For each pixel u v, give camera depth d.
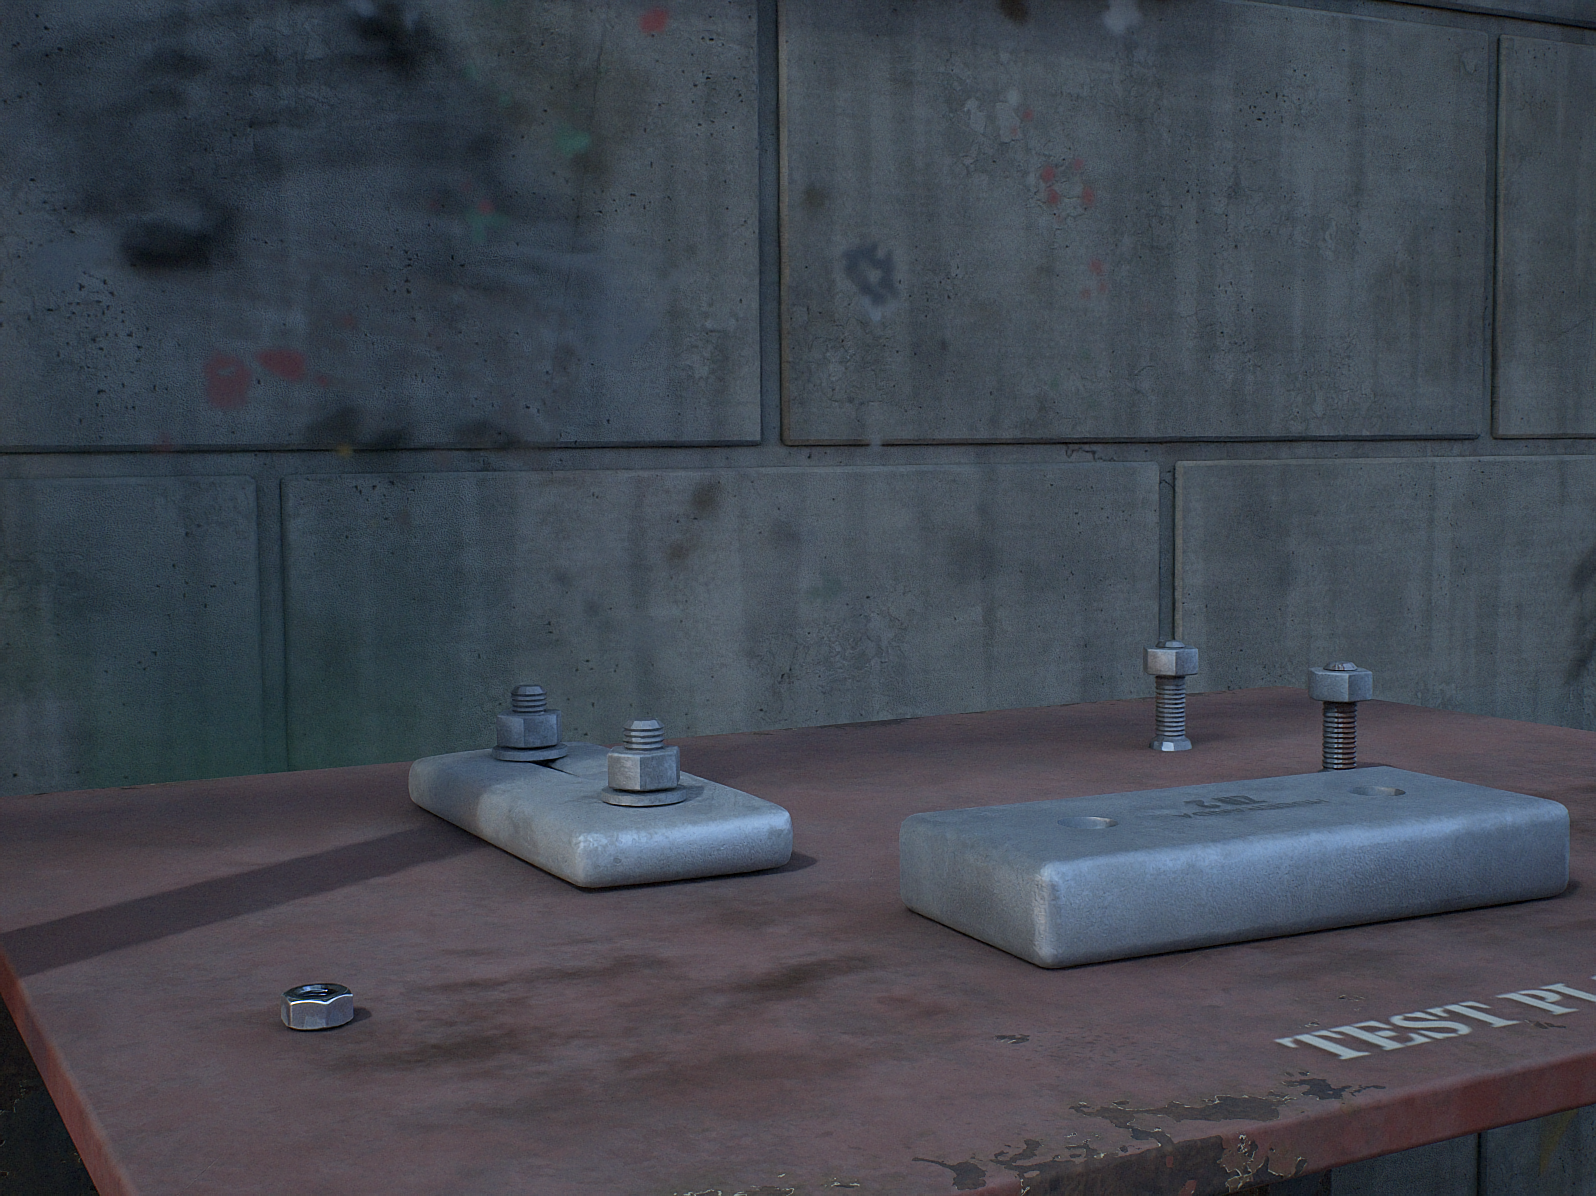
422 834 0.594
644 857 0.514
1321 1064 0.366
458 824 0.592
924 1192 0.305
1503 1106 0.364
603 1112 0.343
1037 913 0.431
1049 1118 0.338
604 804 0.540
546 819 0.529
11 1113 0.628
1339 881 0.463
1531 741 0.755
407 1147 0.326
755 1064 0.369
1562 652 1.125
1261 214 0.998
